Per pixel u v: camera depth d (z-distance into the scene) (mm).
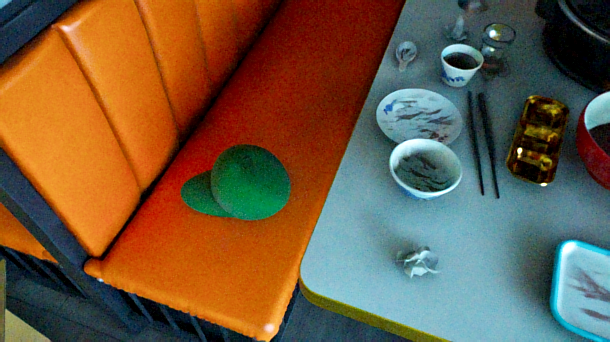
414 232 673
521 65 907
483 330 585
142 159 1034
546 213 695
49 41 724
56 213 868
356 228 676
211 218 1026
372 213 693
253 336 911
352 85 1318
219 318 914
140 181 1078
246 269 953
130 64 894
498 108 833
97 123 855
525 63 911
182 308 933
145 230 1015
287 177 1064
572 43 920
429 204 704
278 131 1193
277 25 1496
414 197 683
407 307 603
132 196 1040
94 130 851
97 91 852
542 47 941
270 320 902
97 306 1279
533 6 1031
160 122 1056
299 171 1116
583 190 721
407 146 717
